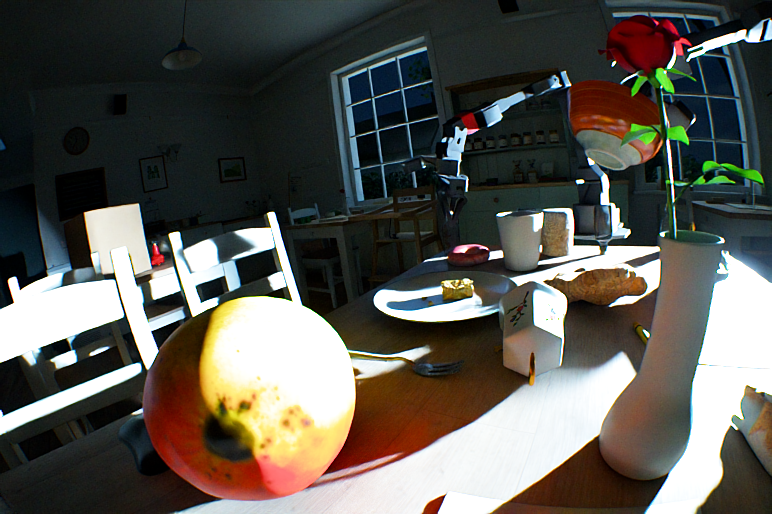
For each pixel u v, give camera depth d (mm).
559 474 127
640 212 1815
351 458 171
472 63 2254
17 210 1609
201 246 704
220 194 3735
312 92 3301
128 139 2600
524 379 224
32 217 1779
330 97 3154
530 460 144
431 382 246
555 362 205
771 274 724
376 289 522
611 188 1655
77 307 313
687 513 61
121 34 1537
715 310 218
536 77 1909
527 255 488
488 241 2282
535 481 128
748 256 976
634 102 229
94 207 2350
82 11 995
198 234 3097
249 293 821
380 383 255
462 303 390
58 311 287
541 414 180
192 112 3248
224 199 3791
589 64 1718
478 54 2198
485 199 2204
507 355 221
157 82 2690
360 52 2811
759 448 55
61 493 93
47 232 1897
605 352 227
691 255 84
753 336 146
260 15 2104
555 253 559
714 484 65
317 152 3483
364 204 3427
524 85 2069
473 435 177
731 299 222
